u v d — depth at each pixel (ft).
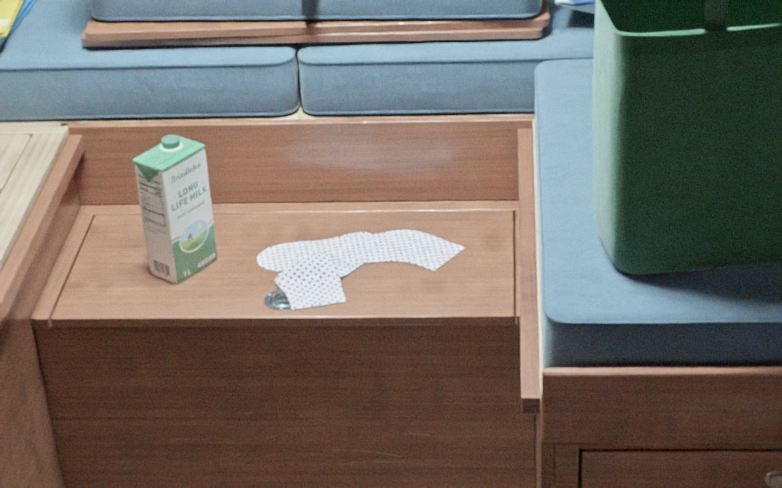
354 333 7.572
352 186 8.367
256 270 7.881
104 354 7.727
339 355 7.643
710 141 5.864
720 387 5.986
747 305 5.992
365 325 7.544
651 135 5.836
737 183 5.963
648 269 6.142
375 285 7.711
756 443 6.112
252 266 7.914
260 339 7.624
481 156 8.228
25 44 8.378
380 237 8.063
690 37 5.634
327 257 7.834
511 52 8.018
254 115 8.246
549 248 6.415
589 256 6.333
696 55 5.682
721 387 5.986
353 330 7.563
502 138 8.167
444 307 7.519
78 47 8.313
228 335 7.624
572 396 6.050
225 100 8.214
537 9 8.049
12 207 7.590
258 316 7.532
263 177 8.373
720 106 5.793
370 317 7.488
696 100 5.773
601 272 6.226
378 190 8.369
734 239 6.090
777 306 5.976
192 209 7.717
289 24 8.149
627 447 6.215
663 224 6.033
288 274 7.738
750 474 6.243
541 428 6.158
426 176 8.309
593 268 6.253
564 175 6.904
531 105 8.119
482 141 8.183
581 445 6.224
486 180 8.298
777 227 6.076
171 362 7.726
